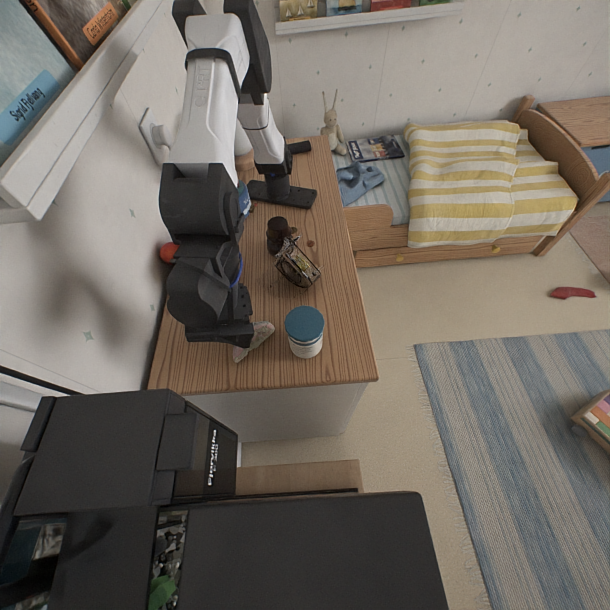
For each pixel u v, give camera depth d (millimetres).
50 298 355
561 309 1402
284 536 173
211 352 549
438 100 1580
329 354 530
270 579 163
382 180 1437
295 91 1507
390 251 1484
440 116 1651
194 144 300
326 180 799
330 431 1021
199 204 292
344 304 584
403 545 167
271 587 162
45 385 278
